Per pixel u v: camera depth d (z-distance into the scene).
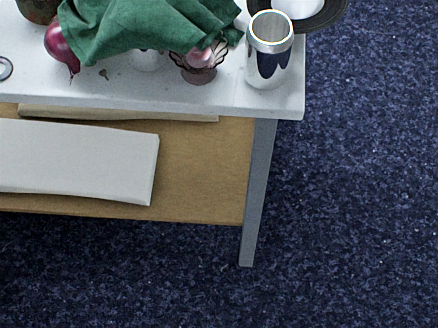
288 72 1.017
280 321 1.712
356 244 1.805
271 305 1.729
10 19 1.054
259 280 1.758
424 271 1.775
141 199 1.584
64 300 1.728
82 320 1.706
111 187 1.593
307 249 1.797
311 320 1.714
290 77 1.013
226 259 1.782
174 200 1.616
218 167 1.657
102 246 1.793
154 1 0.919
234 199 1.619
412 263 1.784
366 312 1.725
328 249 1.798
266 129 1.108
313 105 1.995
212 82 1.007
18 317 1.707
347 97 2.009
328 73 2.046
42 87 1.000
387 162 1.915
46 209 1.602
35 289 1.740
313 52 2.080
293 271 1.770
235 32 1.026
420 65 2.064
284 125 1.964
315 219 1.836
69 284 1.747
